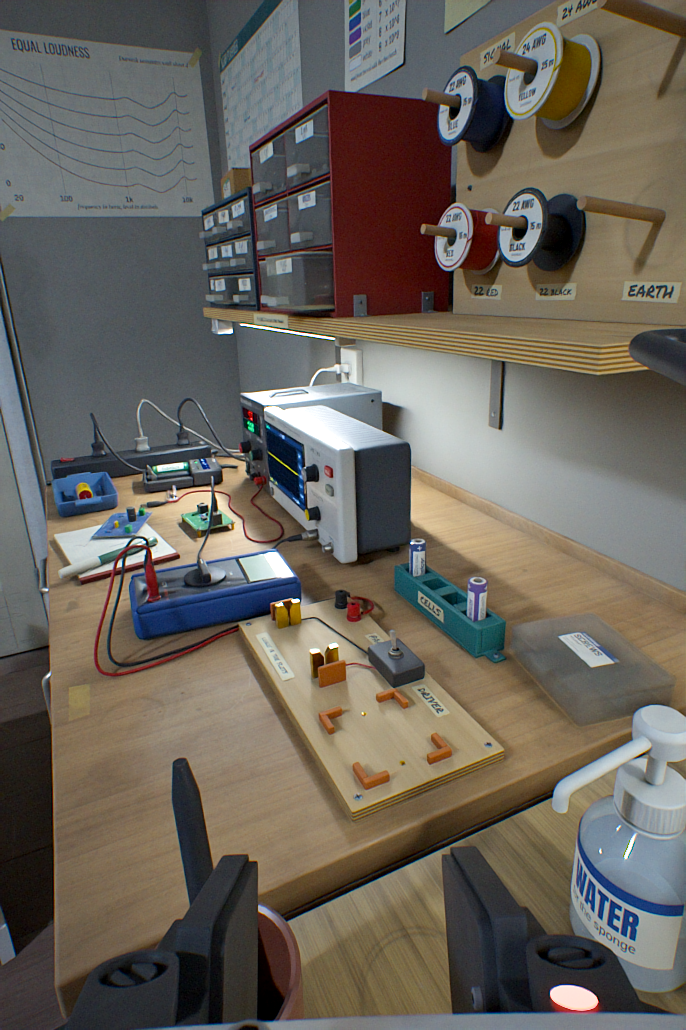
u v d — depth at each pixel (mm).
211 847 391
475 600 578
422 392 1053
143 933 341
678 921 286
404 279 708
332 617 633
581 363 363
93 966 327
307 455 805
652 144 443
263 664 560
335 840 393
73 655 603
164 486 1074
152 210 1820
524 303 587
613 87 463
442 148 680
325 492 765
